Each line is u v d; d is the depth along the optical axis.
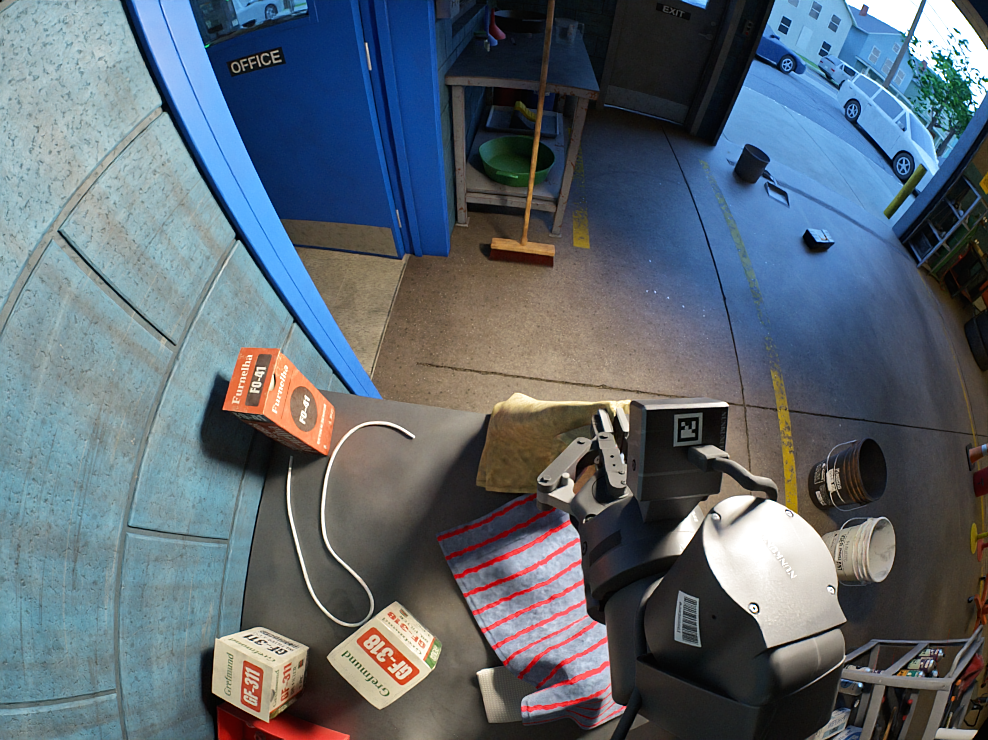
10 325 0.103
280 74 0.905
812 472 1.323
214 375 0.381
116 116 0.149
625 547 0.153
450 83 1.156
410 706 0.370
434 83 0.999
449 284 1.755
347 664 0.307
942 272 2.129
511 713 0.357
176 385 0.314
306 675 0.377
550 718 0.348
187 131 0.234
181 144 0.241
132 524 0.237
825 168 2.874
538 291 1.746
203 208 0.307
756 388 1.548
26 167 0.081
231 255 0.378
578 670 0.320
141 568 0.238
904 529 1.131
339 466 0.522
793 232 2.126
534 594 0.436
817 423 1.463
